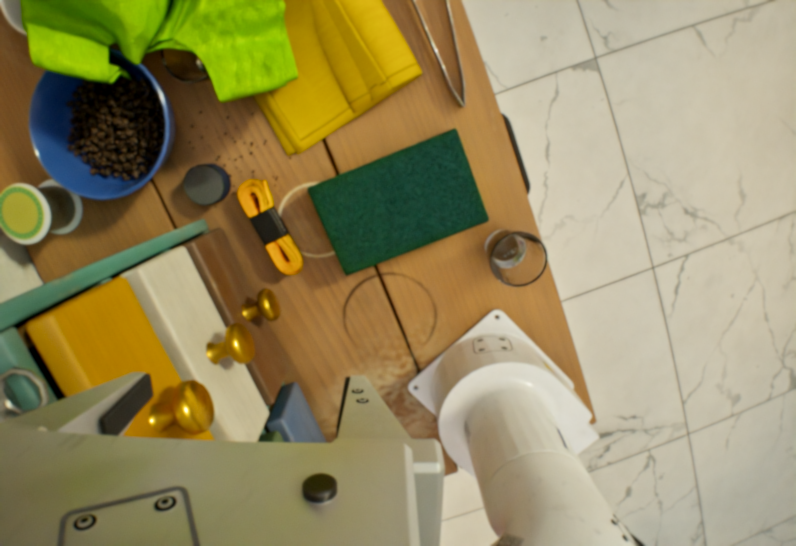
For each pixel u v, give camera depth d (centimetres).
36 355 27.5
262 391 40.9
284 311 48.2
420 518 10.6
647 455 145.8
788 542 158.3
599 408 141.2
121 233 46.1
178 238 39.2
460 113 43.7
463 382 42.1
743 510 152.9
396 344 49.2
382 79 39.9
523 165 52.8
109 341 24.0
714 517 153.2
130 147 41.9
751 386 140.5
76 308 22.5
